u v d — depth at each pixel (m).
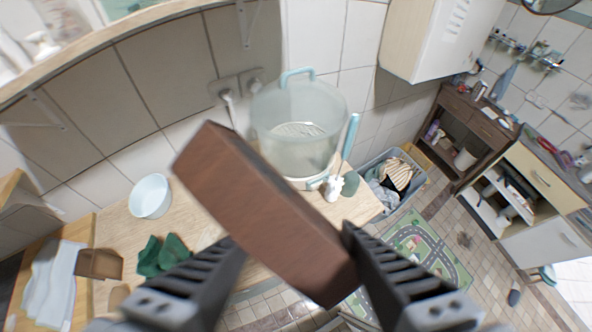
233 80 0.437
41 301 0.231
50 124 0.218
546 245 0.576
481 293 0.785
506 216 0.926
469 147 1.190
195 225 0.449
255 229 0.099
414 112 1.167
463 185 1.329
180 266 0.070
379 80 0.725
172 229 0.438
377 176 1.198
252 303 0.956
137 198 0.460
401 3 0.398
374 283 0.070
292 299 0.971
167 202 0.456
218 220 0.100
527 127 0.703
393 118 1.056
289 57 0.474
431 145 1.434
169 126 0.443
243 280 0.366
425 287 0.052
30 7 0.106
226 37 0.357
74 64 0.207
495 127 0.789
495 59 0.792
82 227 0.406
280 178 0.153
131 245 0.399
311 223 0.098
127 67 0.282
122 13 0.206
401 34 0.463
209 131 0.098
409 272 0.061
